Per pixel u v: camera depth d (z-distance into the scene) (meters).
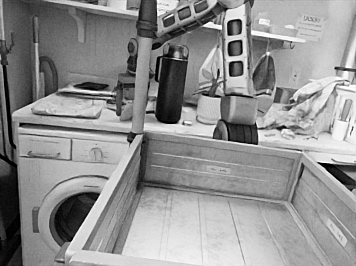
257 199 0.743
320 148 1.193
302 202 0.678
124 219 0.570
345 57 1.705
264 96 1.811
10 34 1.330
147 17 0.580
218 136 0.815
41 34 1.545
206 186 0.750
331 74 1.813
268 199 0.752
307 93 1.362
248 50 0.782
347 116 1.266
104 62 1.631
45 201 1.078
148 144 0.712
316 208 0.611
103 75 1.655
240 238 0.573
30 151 1.030
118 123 1.068
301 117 1.347
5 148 1.395
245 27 0.778
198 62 1.692
